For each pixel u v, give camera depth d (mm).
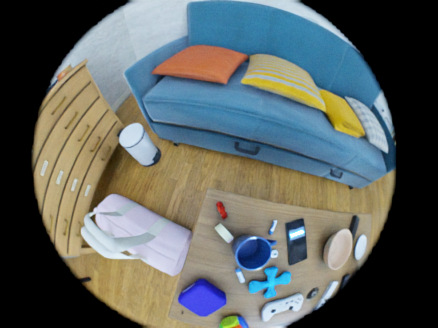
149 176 839
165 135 839
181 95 562
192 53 553
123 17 519
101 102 488
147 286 491
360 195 728
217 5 432
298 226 319
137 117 1100
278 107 535
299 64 664
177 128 734
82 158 454
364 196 716
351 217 311
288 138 557
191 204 764
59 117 266
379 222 526
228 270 277
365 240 229
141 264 566
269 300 214
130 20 596
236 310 204
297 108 539
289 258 276
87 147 477
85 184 490
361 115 471
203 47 583
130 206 579
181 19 673
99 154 576
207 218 348
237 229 333
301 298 182
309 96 460
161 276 542
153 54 532
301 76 472
